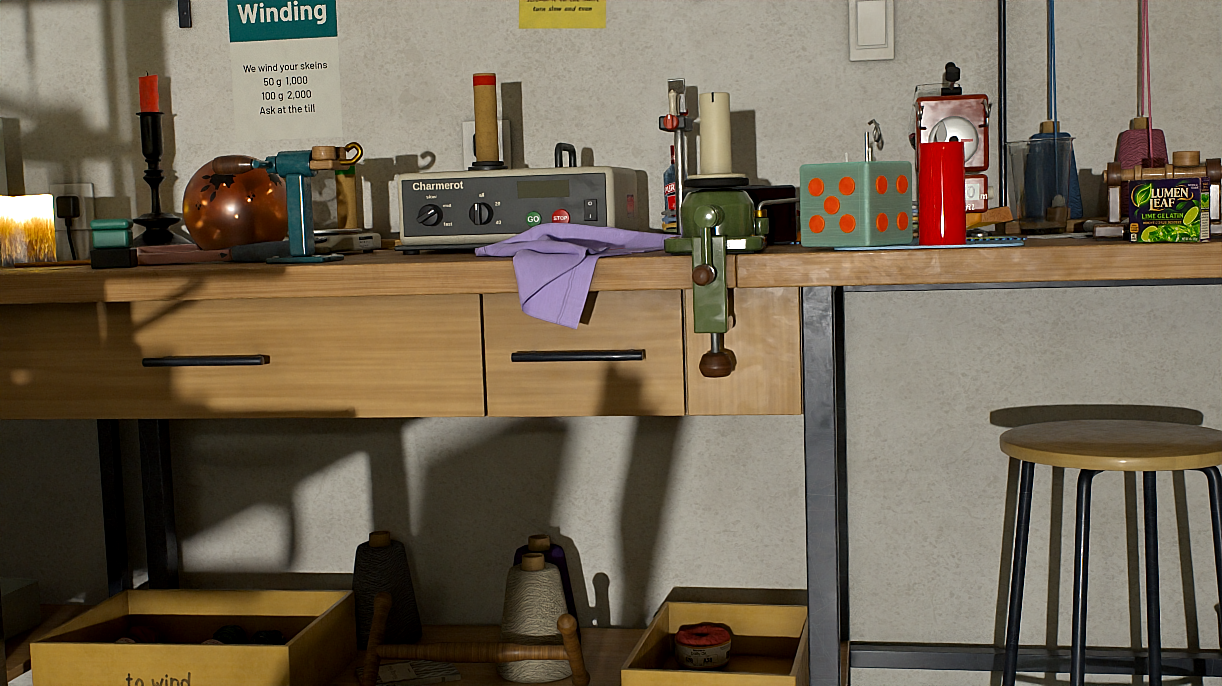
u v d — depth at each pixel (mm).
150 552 2589
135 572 2687
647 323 1843
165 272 1838
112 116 2601
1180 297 2306
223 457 2631
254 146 2559
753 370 1825
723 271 1694
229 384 1955
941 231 1678
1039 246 1647
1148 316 2317
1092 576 2375
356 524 2598
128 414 1986
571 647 2084
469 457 2547
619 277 1734
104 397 1990
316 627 2193
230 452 2628
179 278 1836
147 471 2574
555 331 1866
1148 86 2154
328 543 2612
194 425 2635
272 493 2621
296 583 2631
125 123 2598
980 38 2319
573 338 1863
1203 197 1599
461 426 2544
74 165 2624
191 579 2668
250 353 1945
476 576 2567
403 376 1909
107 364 1984
